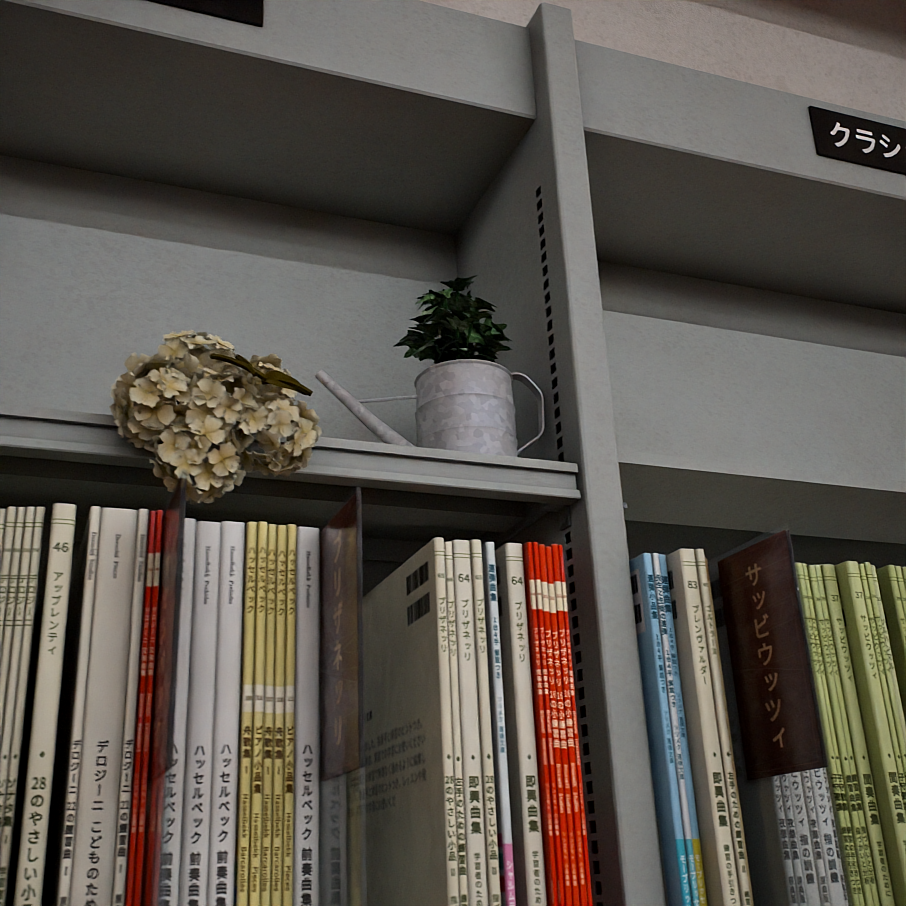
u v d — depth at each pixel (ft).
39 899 1.825
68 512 2.065
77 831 1.881
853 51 4.871
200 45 2.774
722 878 2.258
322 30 2.921
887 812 2.471
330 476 2.402
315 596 2.212
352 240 3.468
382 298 3.430
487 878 2.143
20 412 2.204
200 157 3.188
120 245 3.176
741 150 3.337
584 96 3.182
